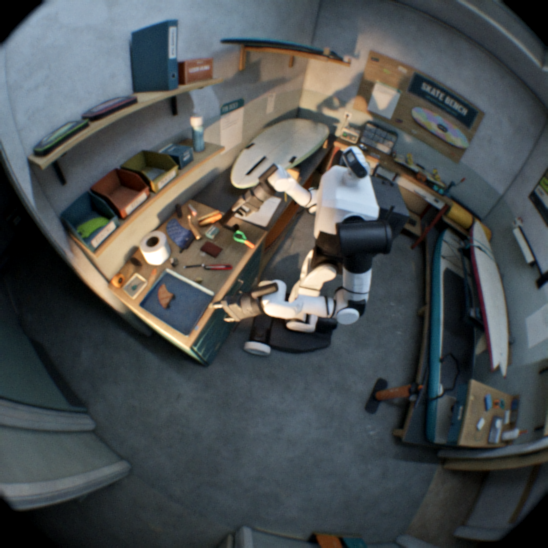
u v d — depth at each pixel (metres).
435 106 1.507
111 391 1.303
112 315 1.657
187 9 0.435
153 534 0.613
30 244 1.861
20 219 1.744
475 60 0.751
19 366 0.684
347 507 0.984
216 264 1.158
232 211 1.007
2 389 0.361
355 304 0.686
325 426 1.415
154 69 0.490
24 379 0.646
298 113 2.409
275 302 0.736
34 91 0.197
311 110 2.306
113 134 0.643
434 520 0.684
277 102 1.803
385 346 1.836
